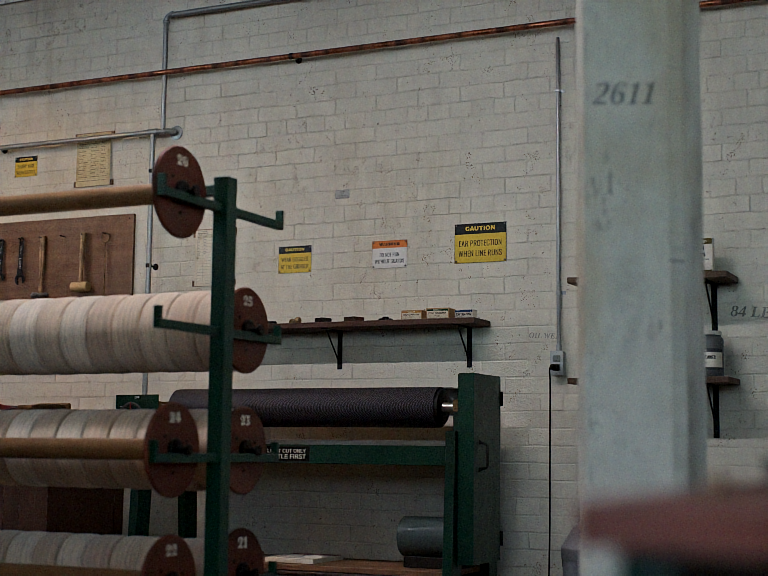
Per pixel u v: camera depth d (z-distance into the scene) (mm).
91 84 7257
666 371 2942
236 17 6912
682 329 2957
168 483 3720
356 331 6427
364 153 6514
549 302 6038
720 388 5680
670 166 2991
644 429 2948
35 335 4313
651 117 3019
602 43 3087
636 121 3032
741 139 5758
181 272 6882
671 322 2950
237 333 4001
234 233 3983
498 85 6258
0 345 4374
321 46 6681
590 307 3030
